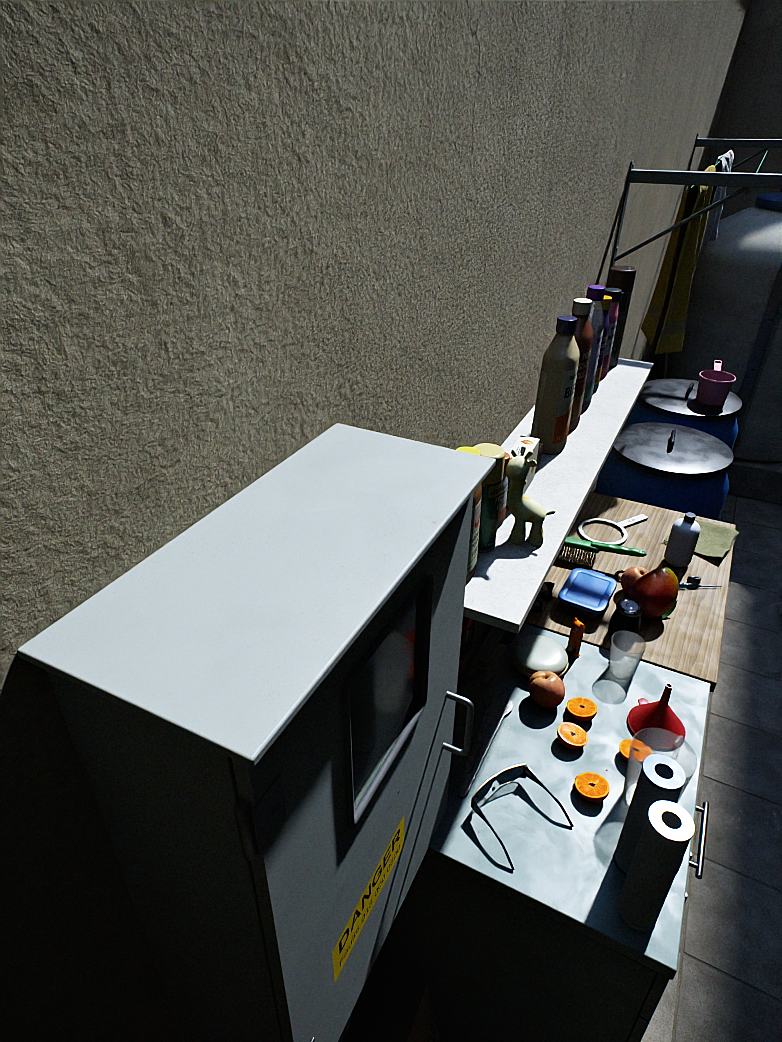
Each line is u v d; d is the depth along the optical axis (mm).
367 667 848
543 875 1126
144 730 408
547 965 1169
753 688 2550
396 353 785
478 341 1042
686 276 2058
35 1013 513
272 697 375
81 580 440
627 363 1740
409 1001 1508
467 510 640
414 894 1267
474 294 972
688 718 1412
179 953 596
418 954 1378
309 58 515
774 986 1711
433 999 1446
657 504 2404
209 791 408
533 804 1236
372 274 686
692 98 2551
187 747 393
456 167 805
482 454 928
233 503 555
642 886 1000
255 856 413
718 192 2589
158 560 486
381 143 638
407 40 635
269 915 462
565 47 1057
